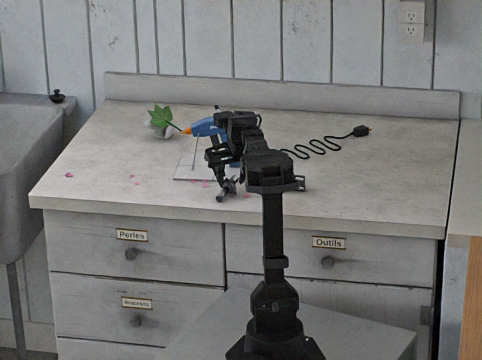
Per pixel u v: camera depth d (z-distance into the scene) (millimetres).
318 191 3044
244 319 2880
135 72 3591
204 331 2837
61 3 3548
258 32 3463
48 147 3458
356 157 3218
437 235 2880
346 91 3456
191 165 3182
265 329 2673
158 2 3486
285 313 2665
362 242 2962
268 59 3490
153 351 3219
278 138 3339
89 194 3058
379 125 3403
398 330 2821
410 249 2943
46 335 4041
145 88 3579
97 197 3042
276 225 2592
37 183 3121
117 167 3196
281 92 3498
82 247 3131
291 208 2965
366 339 2791
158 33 3526
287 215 2939
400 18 3311
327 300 3048
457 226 2862
